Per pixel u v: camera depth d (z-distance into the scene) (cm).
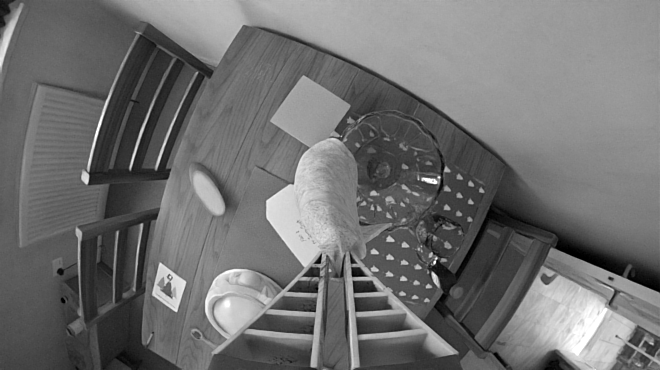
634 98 12.2
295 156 54.7
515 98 30.9
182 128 123.9
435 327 147.3
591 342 177.0
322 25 42.2
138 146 51.2
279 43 50.9
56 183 71.8
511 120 38.0
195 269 57.5
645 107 11.6
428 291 60.5
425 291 60.4
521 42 19.5
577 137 26.0
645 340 167.0
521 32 18.1
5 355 44.9
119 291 59.0
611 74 12.8
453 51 30.6
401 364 5.6
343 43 46.8
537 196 64.3
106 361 109.8
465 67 32.7
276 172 55.0
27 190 54.8
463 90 40.2
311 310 9.5
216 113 52.6
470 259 71.2
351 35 41.9
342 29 40.9
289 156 54.6
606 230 42.7
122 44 85.3
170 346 61.3
